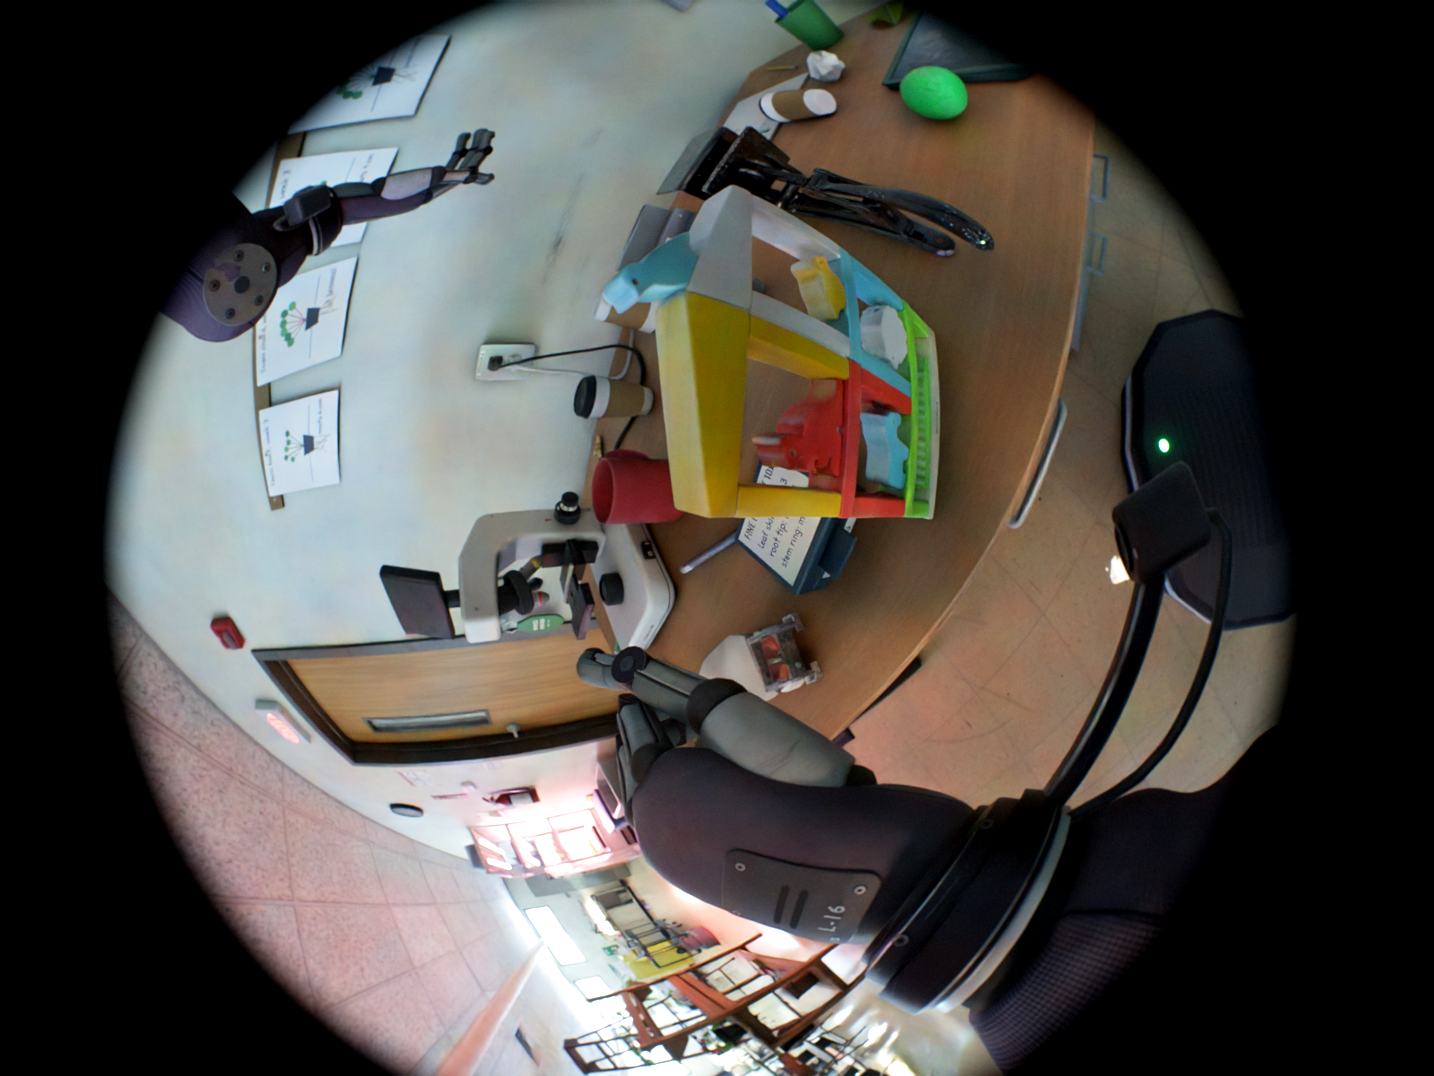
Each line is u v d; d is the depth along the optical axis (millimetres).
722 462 108
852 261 119
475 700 1275
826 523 247
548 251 428
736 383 103
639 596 486
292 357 173
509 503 769
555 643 1318
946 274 143
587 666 148
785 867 57
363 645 682
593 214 402
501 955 1510
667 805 82
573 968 2903
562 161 257
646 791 89
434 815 1622
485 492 716
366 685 870
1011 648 656
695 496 113
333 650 598
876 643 259
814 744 84
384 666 895
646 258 74
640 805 89
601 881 4283
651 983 985
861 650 271
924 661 902
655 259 76
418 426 521
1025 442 141
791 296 276
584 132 206
